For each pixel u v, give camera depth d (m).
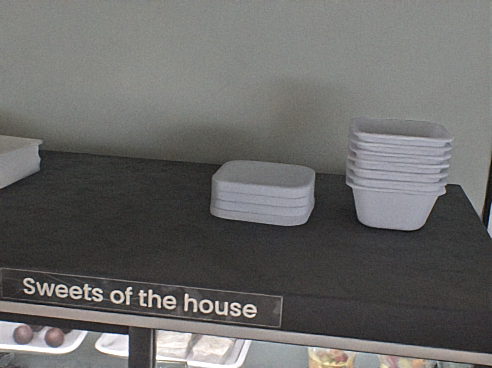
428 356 0.731
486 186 1.242
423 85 1.211
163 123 1.289
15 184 1.047
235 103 1.262
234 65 1.245
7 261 0.770
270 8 1.212
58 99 1.303
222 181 0.937
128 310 0.761
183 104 1.275
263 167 1.025
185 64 1.256
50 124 1.318
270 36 1.224
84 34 1.265
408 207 0.912
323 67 1.225
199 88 1.263
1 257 0.780
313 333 0.741
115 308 0.762
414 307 0.718
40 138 1.327
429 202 0.908
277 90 1.246
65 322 0.781
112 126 1.303
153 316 0.762
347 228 0.933
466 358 0.726
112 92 1.286
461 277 0.793
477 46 1.184
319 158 1.268
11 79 1.305
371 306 0.724
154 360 0.805
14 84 1.307
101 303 0.763
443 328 0.720
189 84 1.264
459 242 0.904
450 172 1.243
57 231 0.867
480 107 1.208
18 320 0.788
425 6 1.178
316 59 1.224
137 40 1.256
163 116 1.285
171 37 1.246
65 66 1.285
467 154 1.232
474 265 0.830
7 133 1.333
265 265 0.797
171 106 1.279
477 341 0.718
